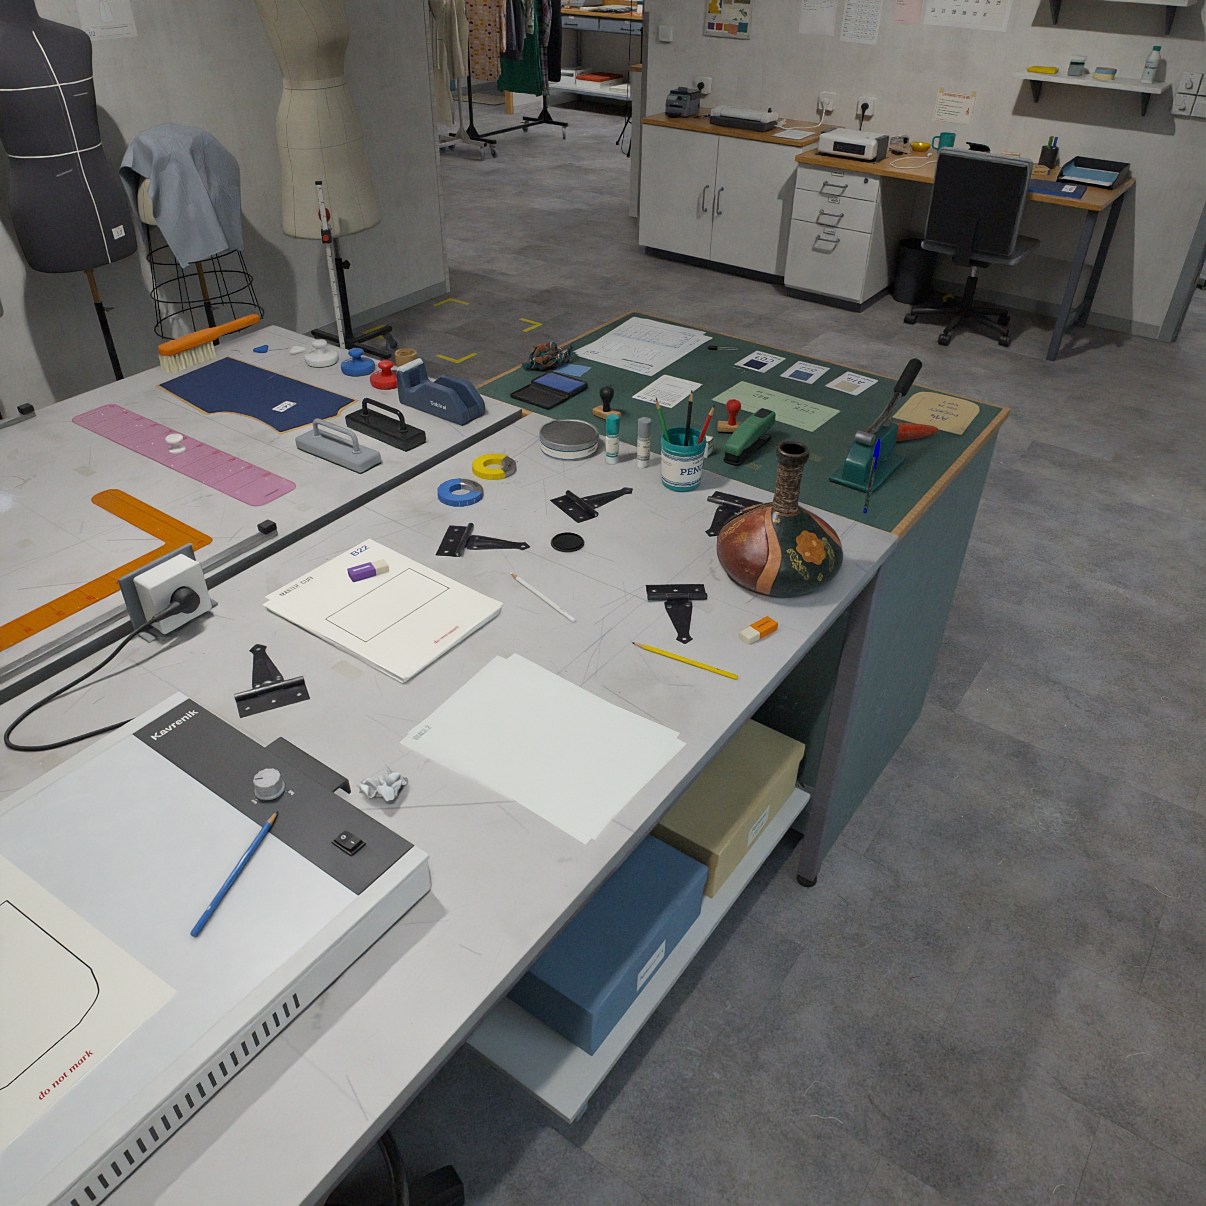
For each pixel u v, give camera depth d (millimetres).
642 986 1664
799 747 1967
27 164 3076
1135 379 4562
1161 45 4398
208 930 960
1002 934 2108
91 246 3265
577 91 9730
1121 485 3731
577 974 1549
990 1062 1874
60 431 1961
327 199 3942
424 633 1422
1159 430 4125
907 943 2087
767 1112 1792
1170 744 2589
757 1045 1898
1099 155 4748
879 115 5259
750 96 5621
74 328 3783
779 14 5310
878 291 5316
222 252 4187
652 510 1740
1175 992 1998
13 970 917
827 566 1499
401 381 2045
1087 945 2087
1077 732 2622
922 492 1847
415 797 1186
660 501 1766
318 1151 850
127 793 1103
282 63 3704
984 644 2926
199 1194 820
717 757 1942
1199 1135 1763
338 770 1220
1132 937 2104
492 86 10956
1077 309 4888
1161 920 2140
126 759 1145
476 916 1050
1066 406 4304
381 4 4388
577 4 9485
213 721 1199
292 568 1578
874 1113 1793
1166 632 2986
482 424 2009
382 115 4613
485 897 1070
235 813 1082
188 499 1750
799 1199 1672
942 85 5008
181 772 1130
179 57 3738
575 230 6407
